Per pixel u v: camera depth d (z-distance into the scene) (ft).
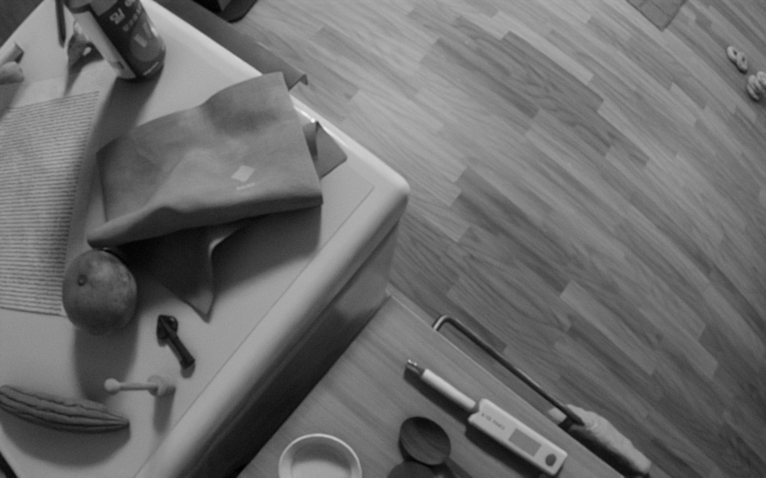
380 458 1.479
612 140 4.655
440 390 1.499
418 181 4.503
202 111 1.514
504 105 4.720
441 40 4.911
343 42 4.889
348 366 1.554
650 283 4.281
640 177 4.558
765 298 4.233
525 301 4.239
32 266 1.382
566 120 4.696
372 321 1.591
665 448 3.862
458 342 4.149
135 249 1.399
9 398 1.169
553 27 5.011
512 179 4.521
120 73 1.450
